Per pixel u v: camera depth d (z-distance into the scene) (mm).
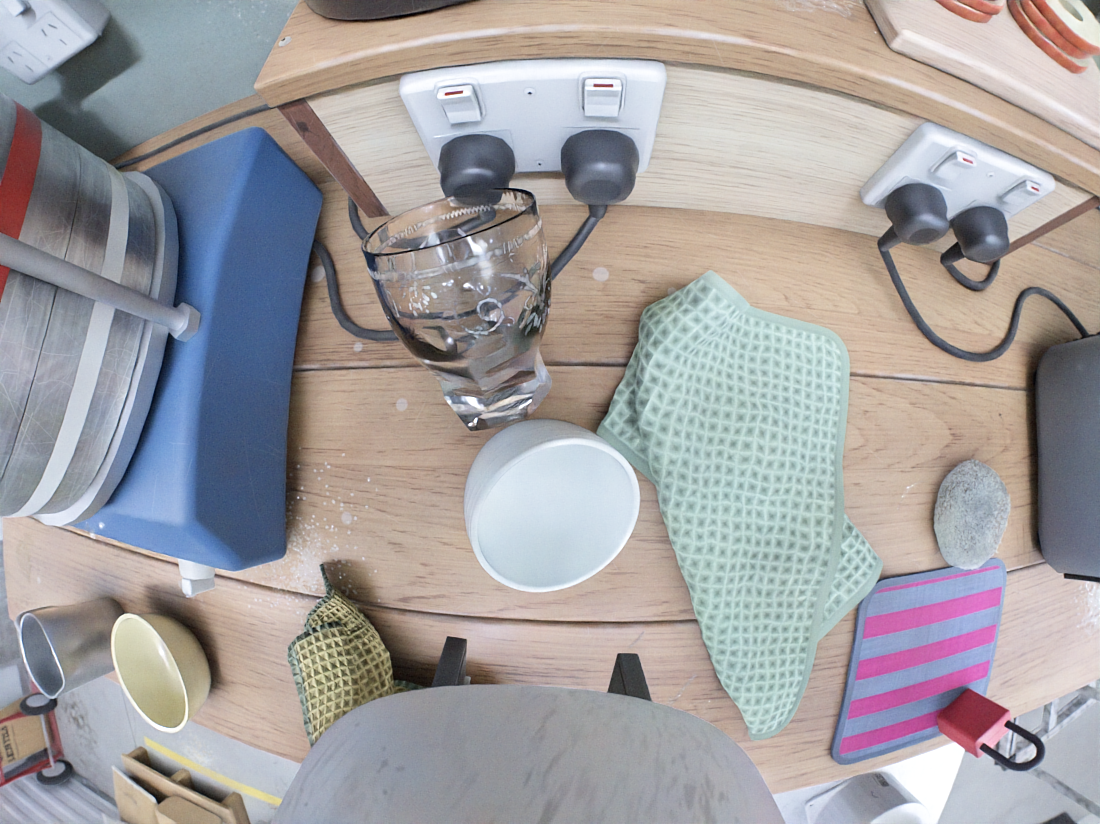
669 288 254
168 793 969
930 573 224
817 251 252
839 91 133
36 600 262
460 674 74
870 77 119
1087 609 208
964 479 230
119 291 115
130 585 256
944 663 216
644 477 245
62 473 120
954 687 213
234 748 1087
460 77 145
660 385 223
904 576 226
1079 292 236
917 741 211
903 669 219
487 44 131
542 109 165
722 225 256
